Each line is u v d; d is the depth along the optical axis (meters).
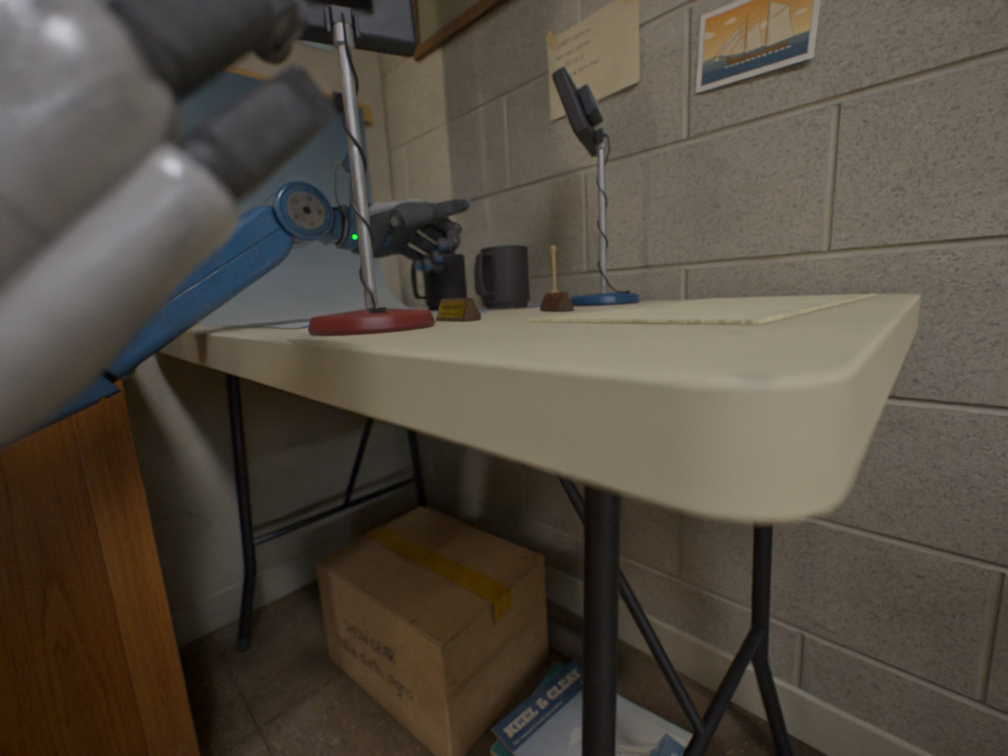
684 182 0.747
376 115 1.291
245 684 0.925
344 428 1.297
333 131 1.179
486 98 1.022
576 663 0.871
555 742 0.721
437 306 0.865
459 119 1.097
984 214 0.519
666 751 0.698
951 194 0.535
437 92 1.134
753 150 0.670
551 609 1.093
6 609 0.541
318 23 0.388
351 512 1.335
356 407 0.288
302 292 1.110
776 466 0.129
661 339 0.230
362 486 1.354
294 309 1.047
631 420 0.147
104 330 0.112
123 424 0.600
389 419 0.261
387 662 0.810
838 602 0.688
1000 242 0.516
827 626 0.705
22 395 0.104
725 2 0.665
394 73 1.243
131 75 0.104
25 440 0.542
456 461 1.334
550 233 0.958
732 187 0.698
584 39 0.829
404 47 0.422
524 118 0.957
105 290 0.108
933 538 0.597
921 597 0.617
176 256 0.118
